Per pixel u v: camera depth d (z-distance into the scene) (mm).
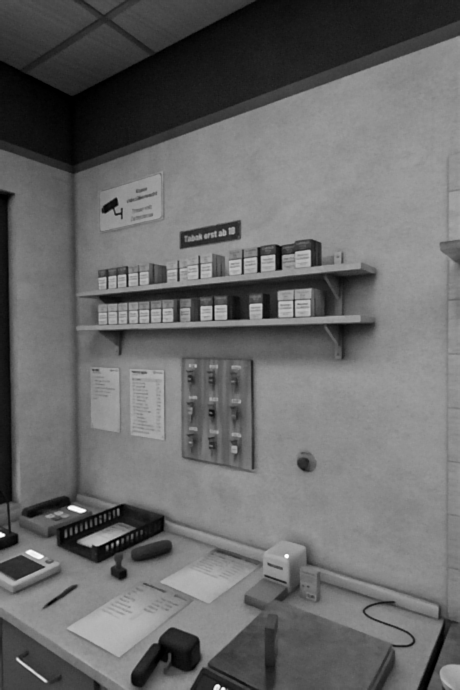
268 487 1620
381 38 1358
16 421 2032
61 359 2191
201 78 1760
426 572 1314
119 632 1225
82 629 1240
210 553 1679
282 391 1579
